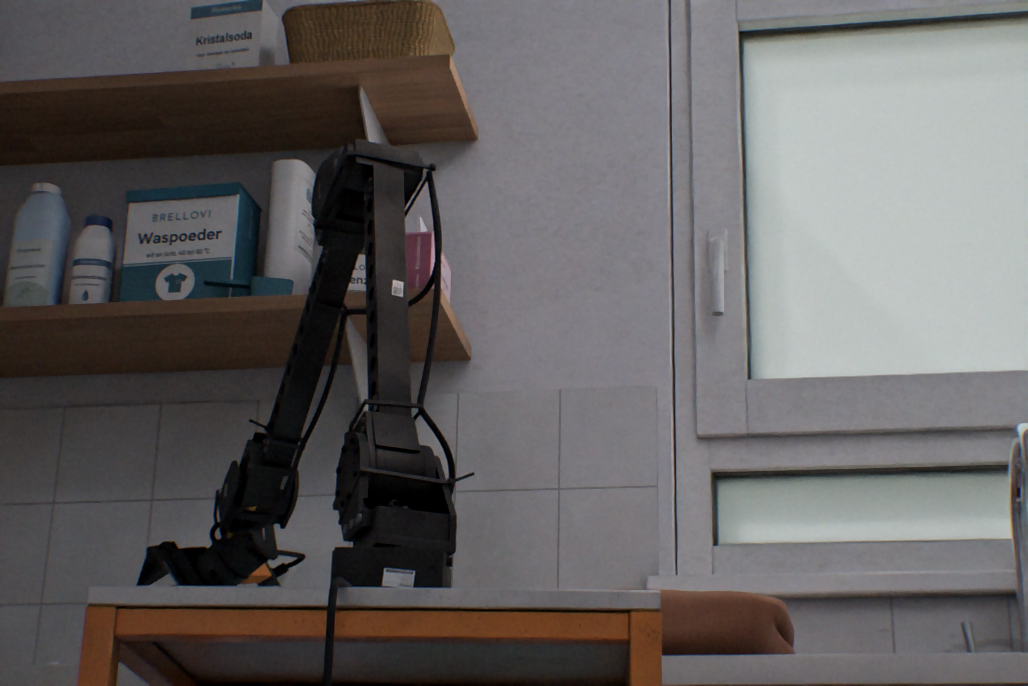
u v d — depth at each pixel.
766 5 2.781
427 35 2.608
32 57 2.930
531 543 2.493
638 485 2.499
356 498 1.583
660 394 2.551
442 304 2.407
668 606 1.861
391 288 1.732
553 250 2.659
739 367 2.575
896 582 2.373
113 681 1.387
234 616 1.388
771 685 1.759
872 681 1.743
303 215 2.605
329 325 1.970
